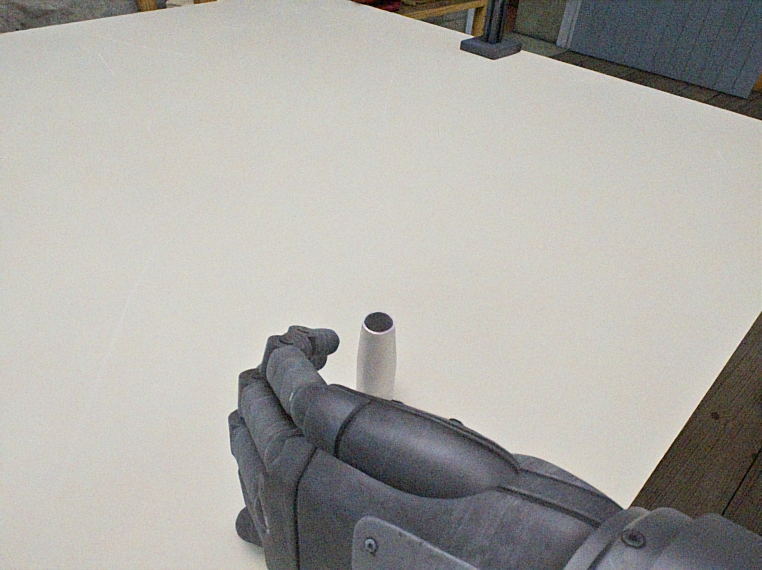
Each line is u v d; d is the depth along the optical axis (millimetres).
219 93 538
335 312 290
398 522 110
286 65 613
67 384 246
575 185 411
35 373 250
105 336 270
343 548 117
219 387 247
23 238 334
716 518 91
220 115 494
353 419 120
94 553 188
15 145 434
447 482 108
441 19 2467
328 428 121
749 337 1380
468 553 100
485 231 357
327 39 702
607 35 3163
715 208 391
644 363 268
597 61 3227
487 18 656
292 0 875
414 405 243
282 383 140
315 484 120
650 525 90
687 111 543
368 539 111
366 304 296
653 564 80
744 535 87
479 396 248
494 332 282
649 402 249
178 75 576
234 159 426
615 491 213
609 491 213
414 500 111
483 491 105
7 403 236
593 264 332
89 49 638
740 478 1061
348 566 117
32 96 517
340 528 116
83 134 454
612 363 267
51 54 619
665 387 256
